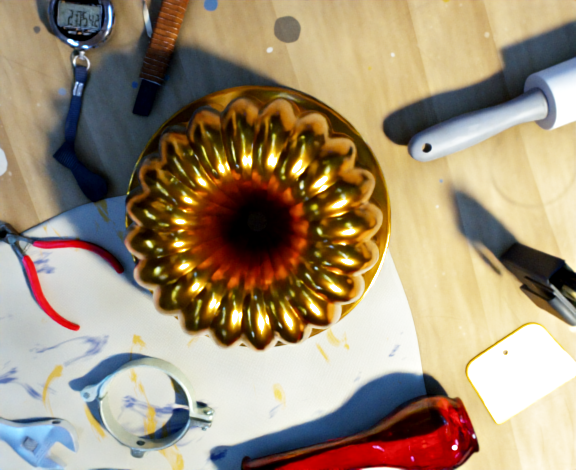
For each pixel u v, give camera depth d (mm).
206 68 463
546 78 410
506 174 467
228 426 517
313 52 457
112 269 496
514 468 511
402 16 449
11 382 520
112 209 486
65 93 472
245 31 457
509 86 455
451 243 479
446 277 484
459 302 487
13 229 491
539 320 487
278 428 515
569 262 477
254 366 506
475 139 430
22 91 474
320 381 505
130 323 504
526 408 501
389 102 461
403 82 458
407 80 458
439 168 468
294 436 515
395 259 483
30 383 519
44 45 466
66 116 476
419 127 463
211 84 465
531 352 490
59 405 521
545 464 509
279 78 462
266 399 510
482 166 466
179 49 462
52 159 483
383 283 486
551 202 469
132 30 461
